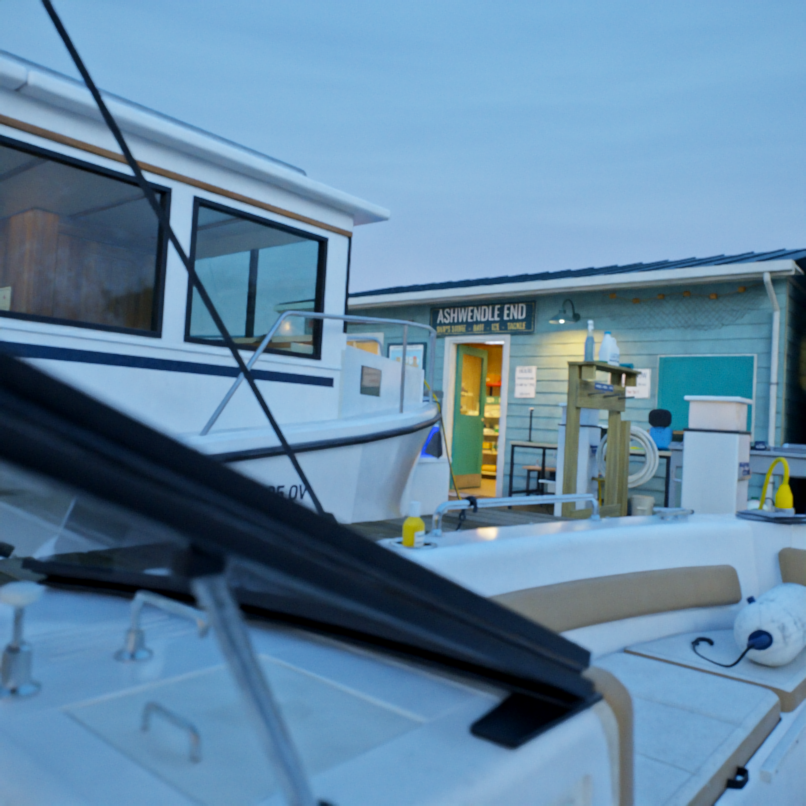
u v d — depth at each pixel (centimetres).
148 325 433.9
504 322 933.5
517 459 914.4
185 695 74.0
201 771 58.5
